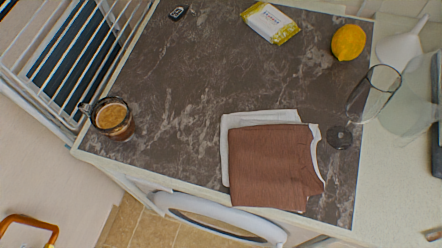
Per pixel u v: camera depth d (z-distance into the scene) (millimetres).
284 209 557
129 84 722
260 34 769
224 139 629
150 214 1472
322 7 813
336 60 727
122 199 1512
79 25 836
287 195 558
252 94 693
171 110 684
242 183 564
